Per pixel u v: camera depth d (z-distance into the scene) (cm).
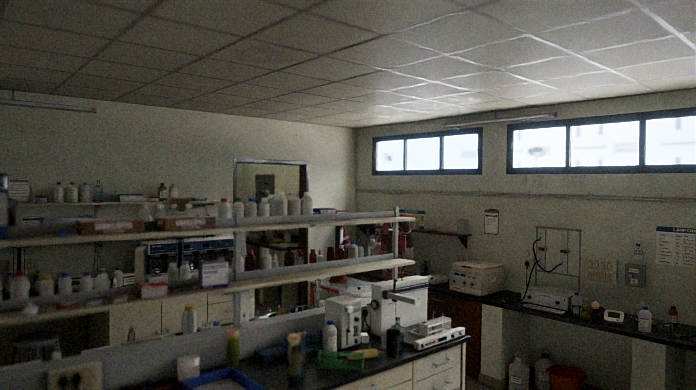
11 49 262.7
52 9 201.0
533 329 441.9
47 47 258.8
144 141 453.0
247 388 214.4
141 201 436.4
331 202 605.5
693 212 346.1
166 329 402.0
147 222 223.8
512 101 412.3
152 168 458.4
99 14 207.2
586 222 405.4
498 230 470.3
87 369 198.6
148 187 456.2
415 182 553.1
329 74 319.4
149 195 457.0
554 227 415.8
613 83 333.5
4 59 284.6
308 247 583.0
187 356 228.9
